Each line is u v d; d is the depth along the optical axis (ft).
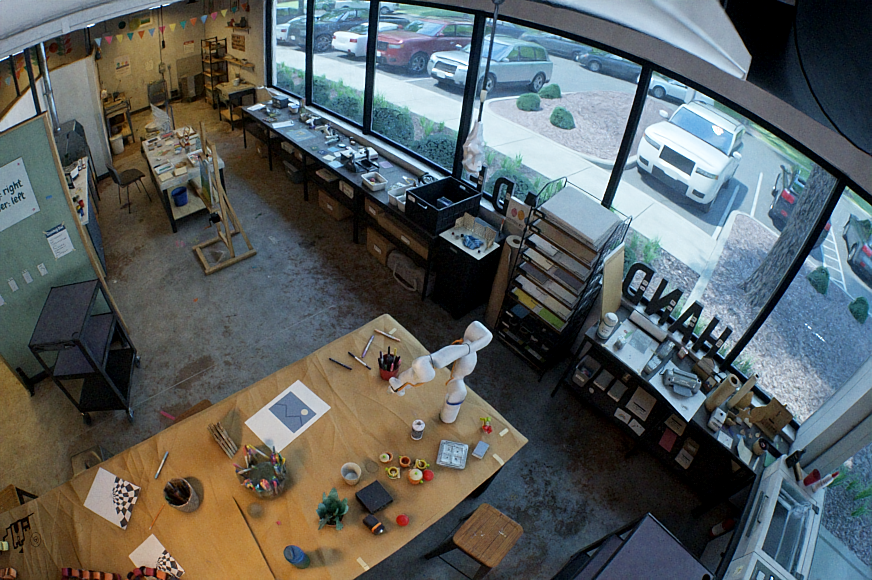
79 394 9.221
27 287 7.709
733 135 22.252
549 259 9.768
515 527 6.505
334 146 16.510
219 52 26.923
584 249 9.155
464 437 7.105
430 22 39.460
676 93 51.395
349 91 30.699
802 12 0.950
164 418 9.412
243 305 12.958
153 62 26.703
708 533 7.613
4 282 7.014
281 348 11.841
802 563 3.740
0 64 15.774
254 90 23.563
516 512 8.638
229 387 10.563
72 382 9.452
